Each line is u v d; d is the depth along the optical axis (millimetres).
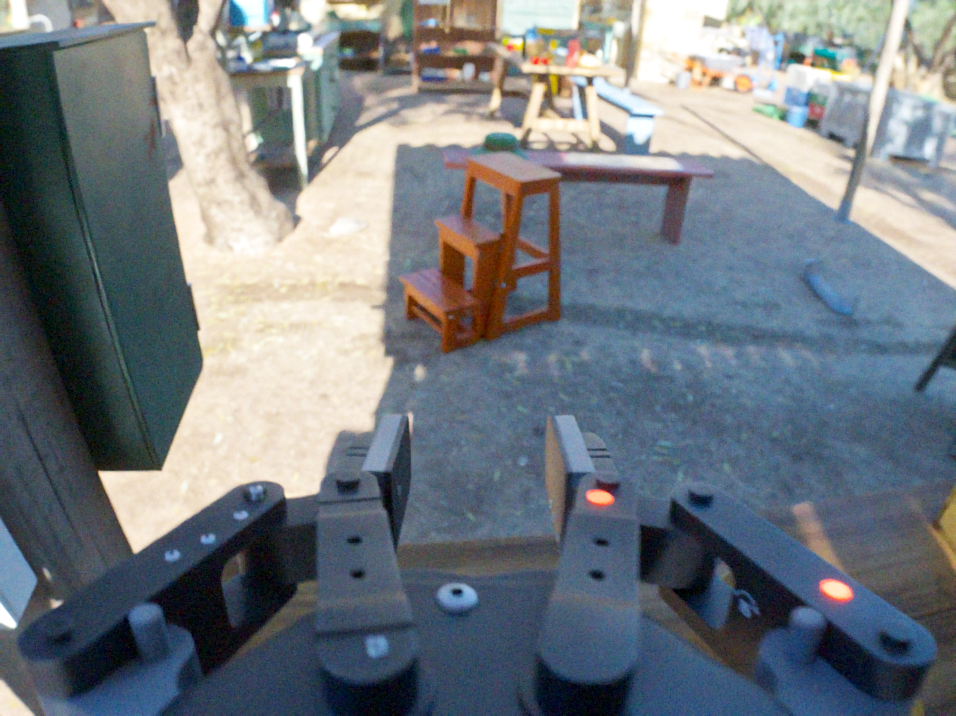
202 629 96
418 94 7498
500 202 3962
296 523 117
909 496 520
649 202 4154
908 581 435
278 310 2622
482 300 2392
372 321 2576
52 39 234
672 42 9778
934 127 6141
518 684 73
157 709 72
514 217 2239
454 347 2393
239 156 2909
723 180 4826
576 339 2530
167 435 374
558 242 2429
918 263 3591
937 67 11024
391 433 152
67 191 261
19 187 256
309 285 2835
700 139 6174
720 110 8061
